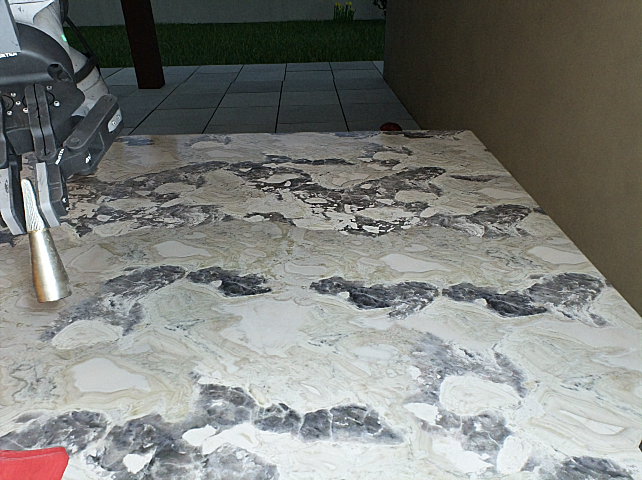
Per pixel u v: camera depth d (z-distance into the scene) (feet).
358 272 1.433
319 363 1.108
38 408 1.008
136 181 2.079
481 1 6.861
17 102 1.064
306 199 1.888
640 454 0.890
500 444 0.913
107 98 1.105
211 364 1.111
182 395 1.032
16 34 1.052
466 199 1.862
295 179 2.067
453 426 0.951
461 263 1.466
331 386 1.047
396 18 13.012
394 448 0.910
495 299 1.306
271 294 1.344
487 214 1.748
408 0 11.489
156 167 2.221
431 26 9.544
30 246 0.945
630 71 3.794
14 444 0.932
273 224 1.709
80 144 1.012
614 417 0.963
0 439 0.943
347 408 0.994
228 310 1.285
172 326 1.232
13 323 1.253
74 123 1.127
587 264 1.449
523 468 0.869
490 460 0.884
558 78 4.867
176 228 1.696
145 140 2.575
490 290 1.343
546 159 5.170
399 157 2.280
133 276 1.436
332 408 0.995
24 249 1.587
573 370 1.075
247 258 1.513
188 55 20.135
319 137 2.567
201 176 2.115
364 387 1.043
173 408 1.002
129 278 1.427
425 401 1.006
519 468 0.869
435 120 9.502
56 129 1.063
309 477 0.861
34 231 0.940
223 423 0.967
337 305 1.296
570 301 1.293
